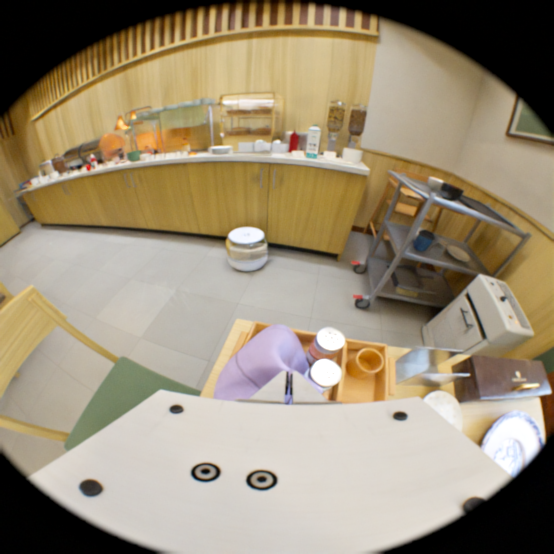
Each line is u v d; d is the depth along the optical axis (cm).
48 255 167.8
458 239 123.0
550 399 19.9
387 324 118.9
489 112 58.9
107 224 190.5
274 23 56.6
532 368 19.9
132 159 124.7
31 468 30.4
